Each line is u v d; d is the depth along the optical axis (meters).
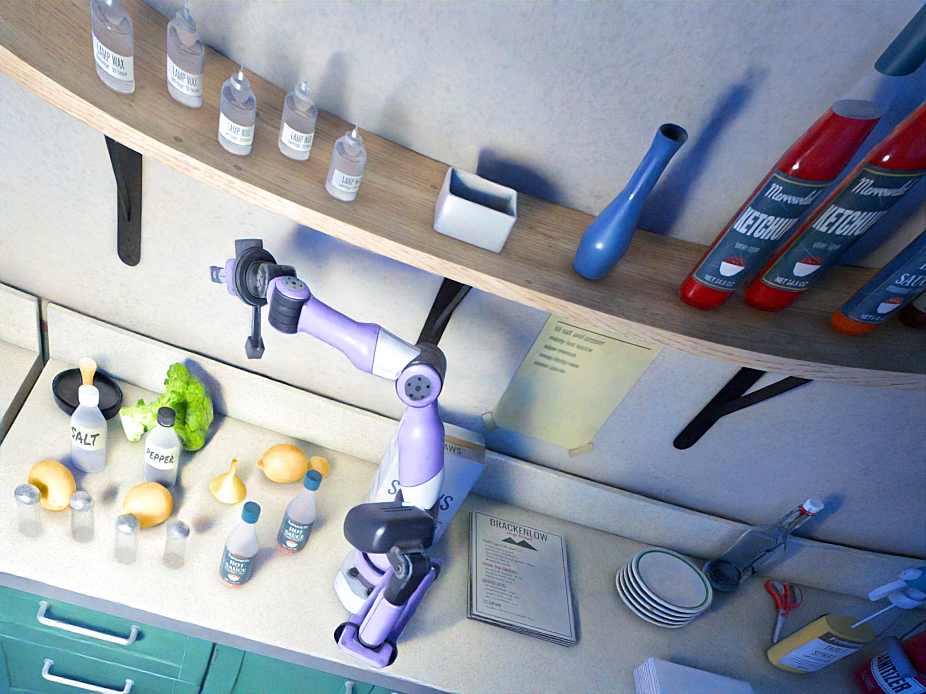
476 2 1.019
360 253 1.229
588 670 1.351
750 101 1.077
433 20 1.029
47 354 1.469
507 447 1.496
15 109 1.168
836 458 1.450
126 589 1.175
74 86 0.918
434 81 1.063
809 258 1.054
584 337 1.293
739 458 1.460
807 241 1.045
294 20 1.044
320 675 1.292
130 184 1.197
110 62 0.925
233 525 1.316
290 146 0.988
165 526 1.271
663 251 1.141
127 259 1.286
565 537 1.550
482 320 1.291
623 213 0.992
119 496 1.280
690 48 1.043
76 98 0.913
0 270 1.351
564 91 1.063
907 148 0.992
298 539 1.273
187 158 0.931
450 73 1.057
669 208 1.147
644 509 1.530
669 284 1.093
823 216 1.032
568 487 1.507
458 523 1.486
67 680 1.364
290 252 1.242
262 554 1.297
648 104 1.072
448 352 1.346
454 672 1.264
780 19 1.037
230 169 0.943
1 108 1.172
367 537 0.713
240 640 1.200
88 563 1.183
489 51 1.042
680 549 1.608
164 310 1.357
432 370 0.924
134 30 1.021
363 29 1.040
